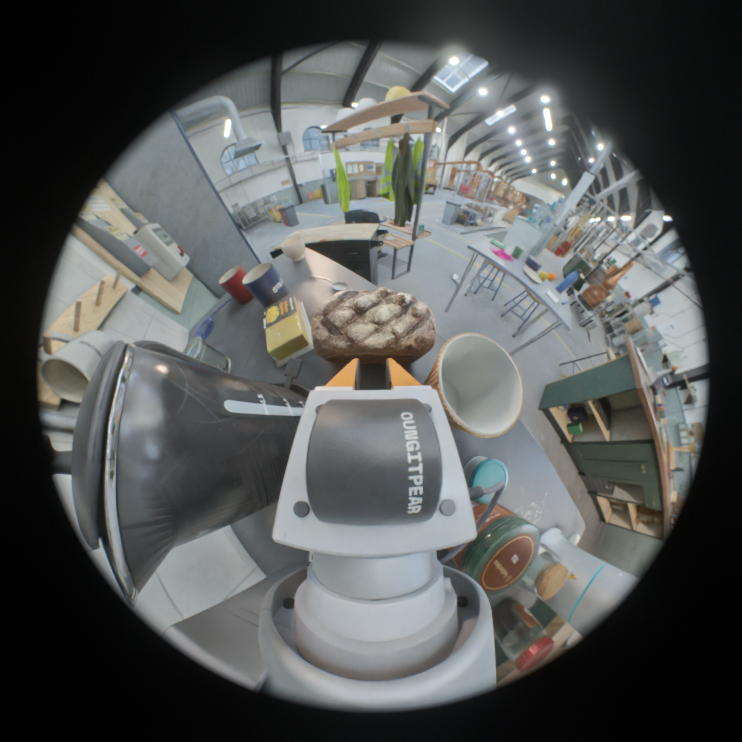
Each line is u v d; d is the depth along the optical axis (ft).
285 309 0.782
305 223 9.404
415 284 5.087
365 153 7.693
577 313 4.995
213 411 0.177
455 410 0.665
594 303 3.240
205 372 0.208
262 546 0.422
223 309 1.077
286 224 9.564
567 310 1.689
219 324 0.998
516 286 5.353
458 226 8.330
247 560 0.345
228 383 0.254
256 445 0.246
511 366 0.375
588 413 2.127
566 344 4.068
